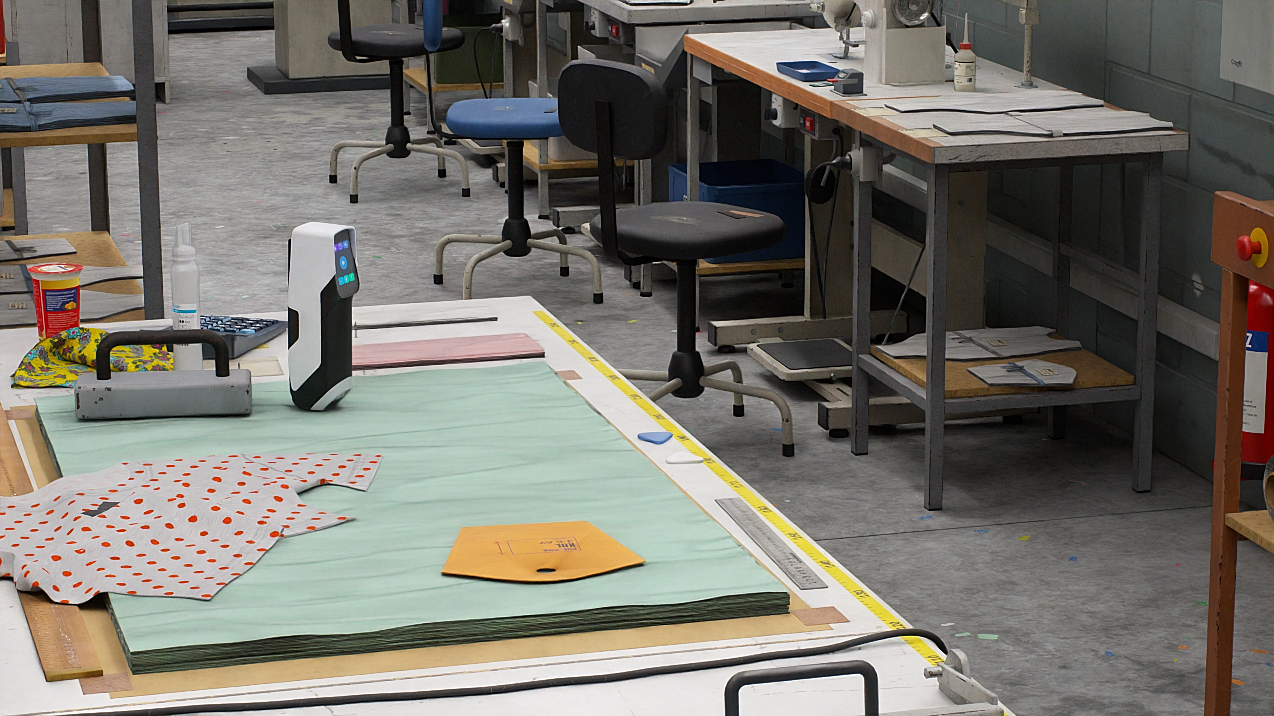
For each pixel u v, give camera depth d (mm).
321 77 11753
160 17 11408
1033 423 6968
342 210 9446
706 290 8328
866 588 3017
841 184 7651
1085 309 7051
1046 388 6341
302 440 3483
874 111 6470
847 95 6668
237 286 8397
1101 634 5542
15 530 3185
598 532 3117
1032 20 6746
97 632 2894
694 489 3356
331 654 2826
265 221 9281
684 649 2843
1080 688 5267
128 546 3067
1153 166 6260
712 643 2859
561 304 8168
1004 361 6515
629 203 9540
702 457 3480
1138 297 6349
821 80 6886
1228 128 6306
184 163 10250
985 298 6873
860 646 2849
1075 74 7017
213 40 13145
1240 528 4762
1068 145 6133
